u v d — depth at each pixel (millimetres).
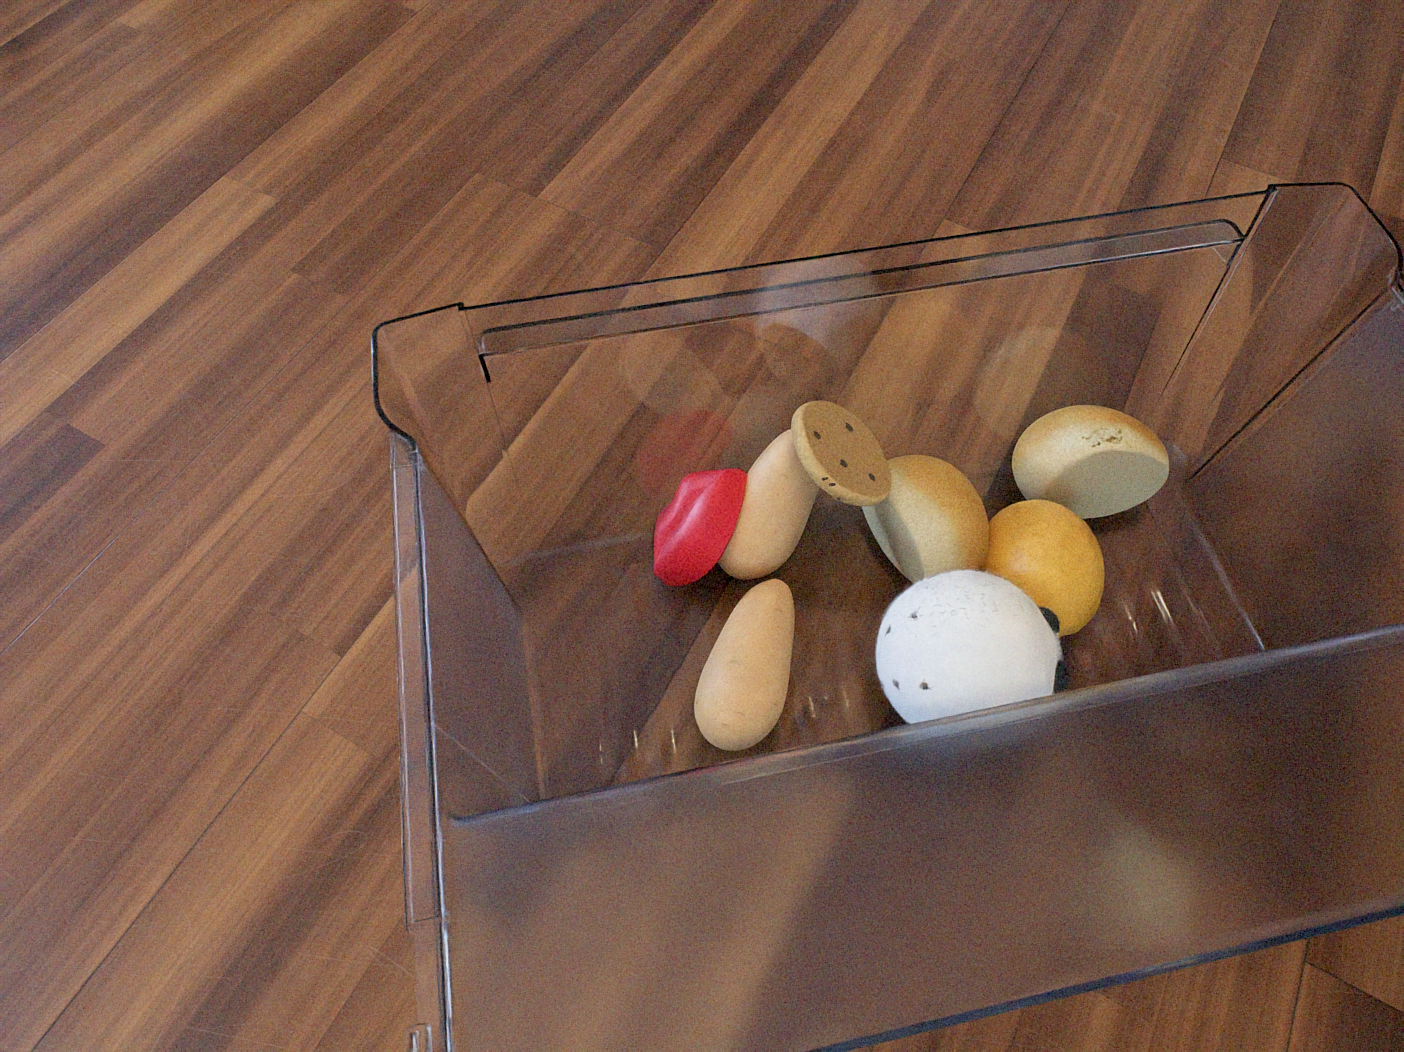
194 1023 474
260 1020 474
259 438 655
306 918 499
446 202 778
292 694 561
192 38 887
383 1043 470
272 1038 471
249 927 496
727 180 794
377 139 817
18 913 499
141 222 762
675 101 847
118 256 743
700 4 923
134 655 573
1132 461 566
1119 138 826
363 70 865
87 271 734
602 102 845
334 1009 477
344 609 590
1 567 603
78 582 598
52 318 710
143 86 851
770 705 503
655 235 760
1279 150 820
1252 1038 474
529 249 751
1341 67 881
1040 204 783
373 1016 476
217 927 496
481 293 726
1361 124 839
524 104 843
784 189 789
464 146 813
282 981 484
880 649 515
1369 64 884
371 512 626
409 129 824
